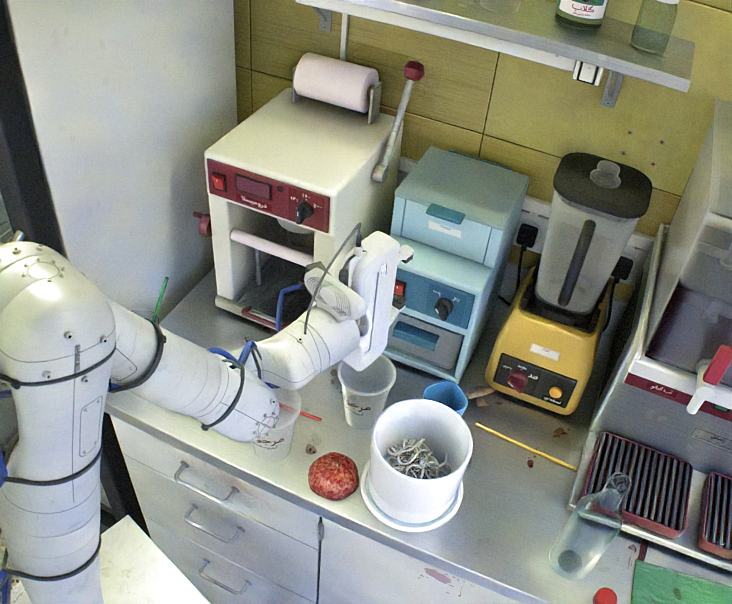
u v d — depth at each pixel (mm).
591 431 1175
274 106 1247
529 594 973
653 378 948
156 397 624
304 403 1204
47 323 440
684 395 1038
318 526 1144
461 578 1071
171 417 1156
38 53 869
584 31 967
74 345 460
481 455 1153
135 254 1251
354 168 1112
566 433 1199
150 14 1053
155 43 1092
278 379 809
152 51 1093
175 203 1320
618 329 1280
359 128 1210
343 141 1172
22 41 836
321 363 817
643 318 989
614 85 1042
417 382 1261
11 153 889
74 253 1087
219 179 1123
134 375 602
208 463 1134
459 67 1190
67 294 452
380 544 1109
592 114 1139
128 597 1006
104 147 1068
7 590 594
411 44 1201
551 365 1162
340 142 1169
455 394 1143
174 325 1315
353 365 926
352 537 1134
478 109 1225
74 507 550
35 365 447
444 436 1084
